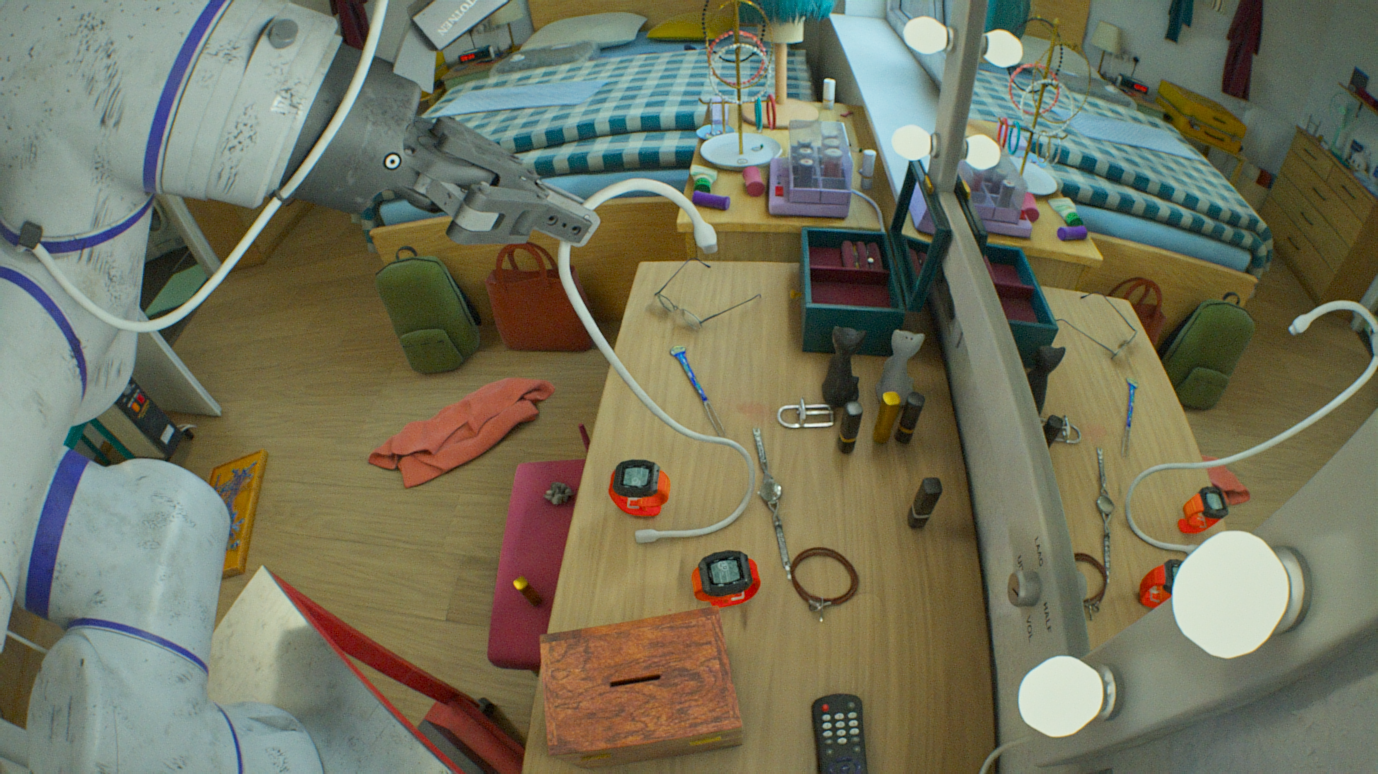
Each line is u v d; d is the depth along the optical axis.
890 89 1.061
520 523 1.002
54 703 0.211
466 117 1.666
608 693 0.430
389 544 1.509
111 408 1.404
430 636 1.353
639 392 0.447
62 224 0.111
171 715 0.296
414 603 1.405
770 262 0.889
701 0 2.377
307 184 0.185
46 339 0.118
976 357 0.526
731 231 0.891
